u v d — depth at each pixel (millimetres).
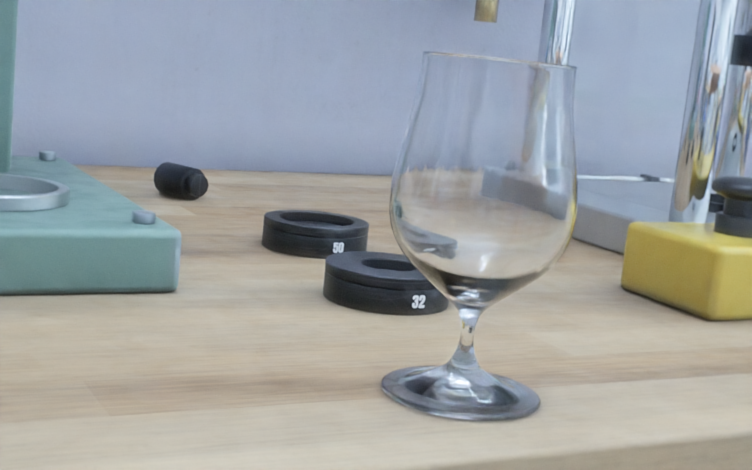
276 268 705
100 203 667
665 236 707
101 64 1078
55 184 669
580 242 916
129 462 380
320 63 1179
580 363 557
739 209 715
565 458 436
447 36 1240
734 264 672
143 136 1110
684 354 594
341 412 451
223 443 405
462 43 1251
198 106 1129
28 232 573
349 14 1183
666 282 705
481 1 1176
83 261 588
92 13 1065
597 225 903
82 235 586
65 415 417
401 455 411
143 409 432
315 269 714
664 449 459
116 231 595
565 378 528
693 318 681
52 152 826
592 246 902
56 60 1059
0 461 370
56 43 1056
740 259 674
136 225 609
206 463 386
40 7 1043
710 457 471
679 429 471
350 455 406
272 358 514
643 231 724
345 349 541
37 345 499
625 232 873
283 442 412
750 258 677
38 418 412
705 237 698
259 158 1169
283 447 407
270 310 600
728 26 827
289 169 1187
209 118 1137
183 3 1102
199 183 927
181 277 656
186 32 1109
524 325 622
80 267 588
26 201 618
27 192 680
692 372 560
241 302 611
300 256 748
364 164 1225
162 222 626
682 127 852
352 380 493
